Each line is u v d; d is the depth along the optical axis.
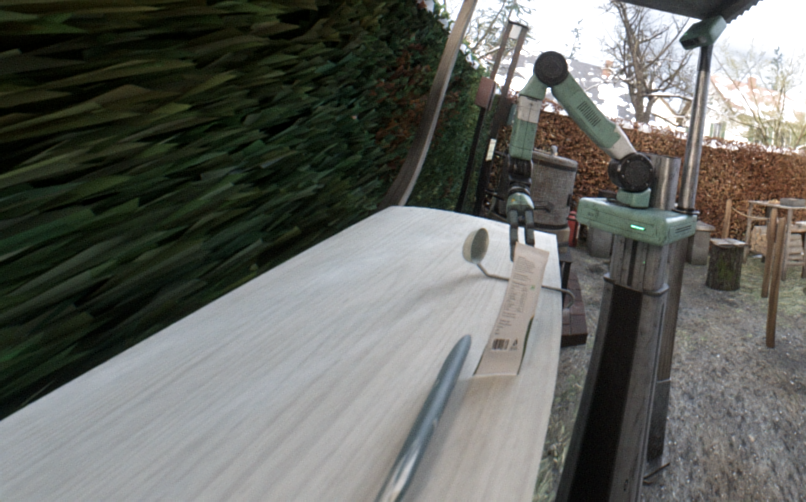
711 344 1.623
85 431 0.515
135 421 0.506
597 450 0.694
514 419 0.410
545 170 1.994
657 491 1.034
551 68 0.891
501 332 0.464
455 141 2.175
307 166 0.856
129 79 0.587
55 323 0.716
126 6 0.526
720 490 1.060
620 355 0.752
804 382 1.442
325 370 0.494
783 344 1.695
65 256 0.651
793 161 5.638
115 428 0.506
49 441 0.518
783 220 2.078
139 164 0.651
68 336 0.711
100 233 0.665
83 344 0.788
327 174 0.938
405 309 0.570
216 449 0.450
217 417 0.479
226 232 0.798
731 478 1.086
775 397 1.340
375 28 0.902
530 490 0.364
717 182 4.624
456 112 2.075
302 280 0.675
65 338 0.710
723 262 2.725
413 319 0.548
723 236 3.404
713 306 2.179
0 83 0.531
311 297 0.626
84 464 0.481
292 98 0.727
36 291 0.670
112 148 0.602
